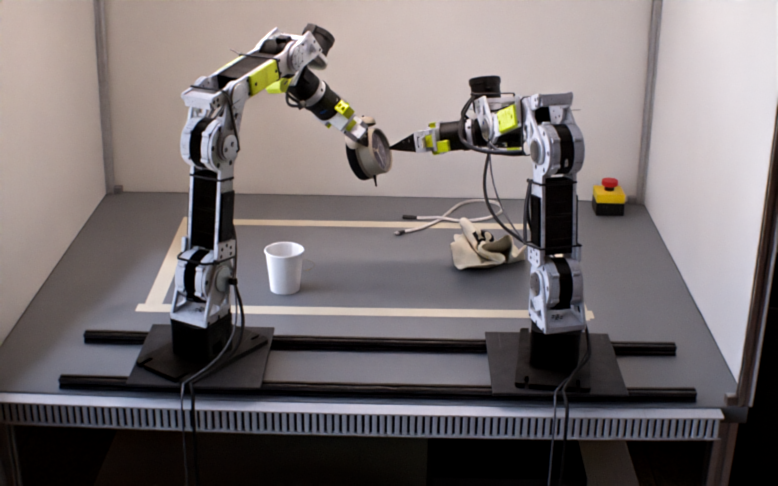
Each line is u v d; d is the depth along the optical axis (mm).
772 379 2933
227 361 2007
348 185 2882
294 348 2127
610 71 2767
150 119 2825
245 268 2466
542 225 1963
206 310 1970
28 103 2246
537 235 1972
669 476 3240
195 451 1926
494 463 2330
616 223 2748
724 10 2149
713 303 2203
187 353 2007
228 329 2024
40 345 2119
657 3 2689
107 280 2395
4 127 2110
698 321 2261
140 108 2815
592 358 2057
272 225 2698
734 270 2065
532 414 1933
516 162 2855
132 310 2266
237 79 2018
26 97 2232
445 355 2118
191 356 2002
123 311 2261
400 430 1945
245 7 2722
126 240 2599
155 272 2438
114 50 2762
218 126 1908
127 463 2839
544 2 2708
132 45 2758
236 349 1952
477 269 2482
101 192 2833
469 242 2560
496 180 2873
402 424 1938
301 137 2838
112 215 2741
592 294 2373
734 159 2077
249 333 2104
